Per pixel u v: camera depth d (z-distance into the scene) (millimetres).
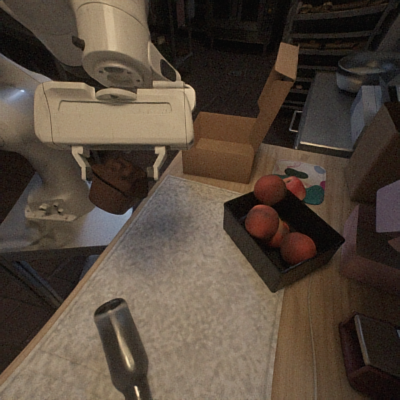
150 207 687
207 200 706
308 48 2369
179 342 465
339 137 926
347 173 769
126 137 341
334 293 534
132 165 339
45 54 1747
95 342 466
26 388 436
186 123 343
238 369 439
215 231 632
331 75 1286
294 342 472
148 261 574
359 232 636
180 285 536
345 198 720
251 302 514
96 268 568
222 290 529
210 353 454
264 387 425
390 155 603
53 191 816
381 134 627
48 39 390
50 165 743
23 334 1345
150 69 356
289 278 505
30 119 632
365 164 671
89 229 850
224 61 3973
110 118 342
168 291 527
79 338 471
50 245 808
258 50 4278
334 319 500
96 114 341
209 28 4086
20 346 1314
